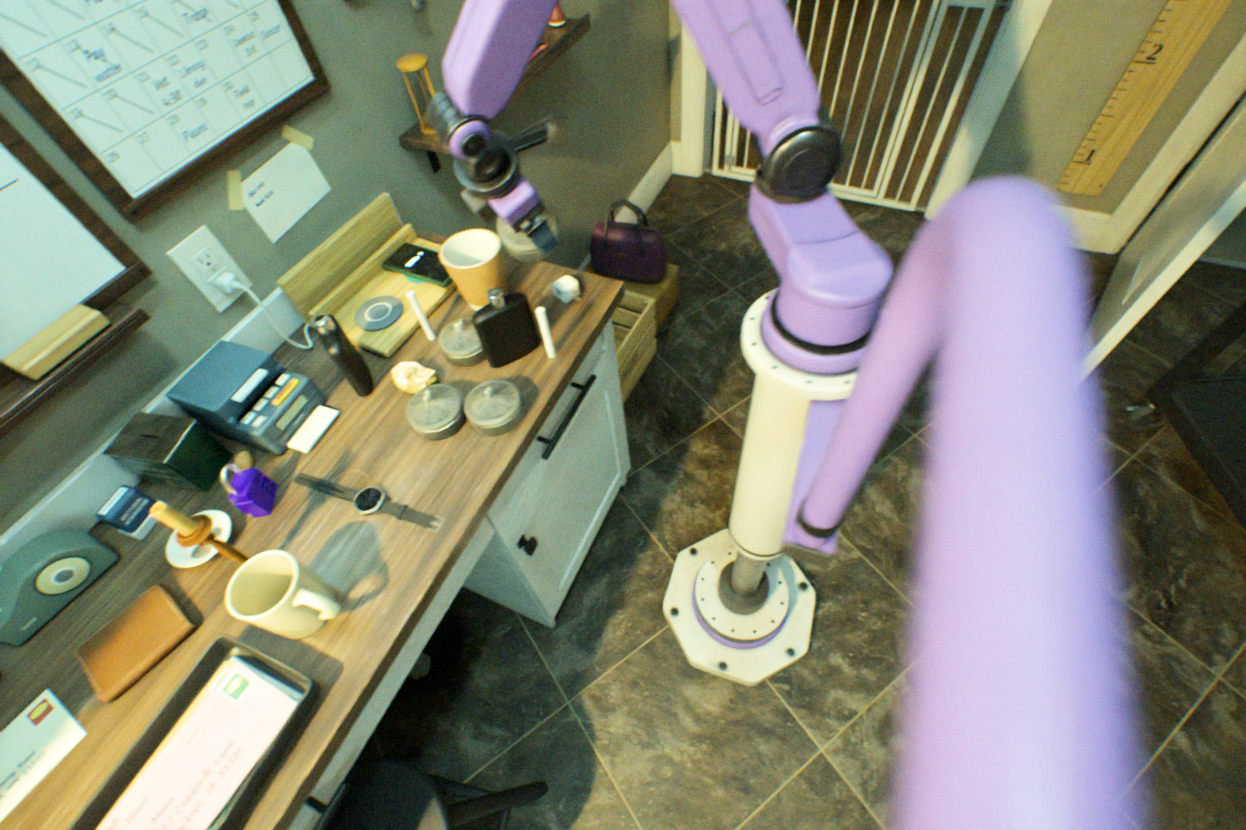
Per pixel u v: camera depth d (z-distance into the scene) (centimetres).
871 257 53.2
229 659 67.9
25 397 64.6
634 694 132.4
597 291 101.3
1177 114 168.8
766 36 47.7
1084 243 205.5
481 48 46.8
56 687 68.0
